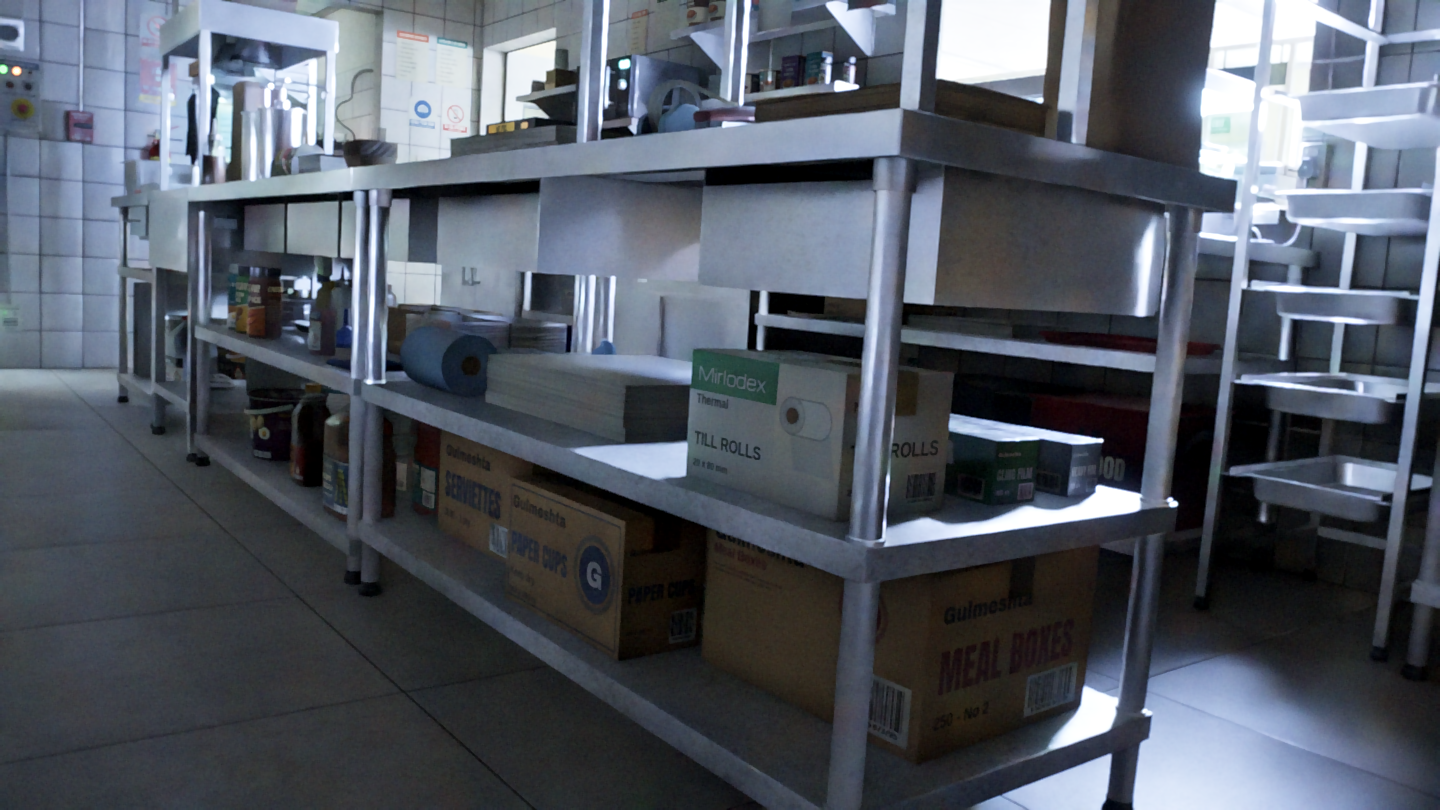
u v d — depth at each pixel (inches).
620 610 62.82
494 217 82.51
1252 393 124.19
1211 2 55.23
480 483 84.61
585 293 105.42
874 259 44.02
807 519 49.35
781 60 187.59
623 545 62.39
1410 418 89.62
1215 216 115.70
